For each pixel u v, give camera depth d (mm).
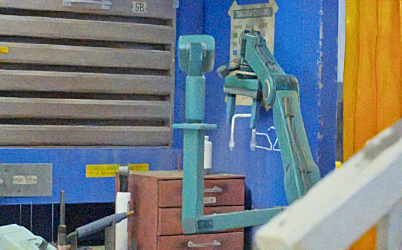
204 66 1825
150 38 2943
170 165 2968
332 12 2580
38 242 2350
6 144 2714
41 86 2761
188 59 1811
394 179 766
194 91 1759
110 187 2863
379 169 759
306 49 2609
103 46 2907
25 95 2779
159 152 2947
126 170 2658
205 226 1774
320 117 2564
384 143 785
